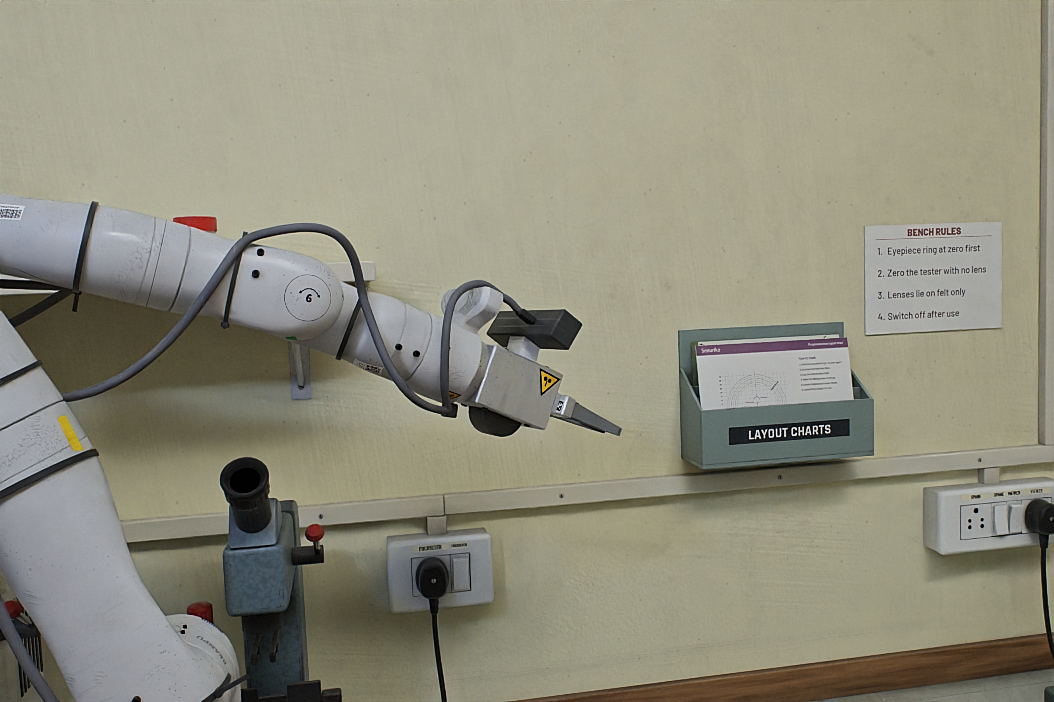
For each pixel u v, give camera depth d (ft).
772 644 4.112
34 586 1.999
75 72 3.399
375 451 3.712
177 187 3.496
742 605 4.070
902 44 4.018
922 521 4.210
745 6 3.870
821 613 4.147
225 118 3.510
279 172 3.562
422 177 3.668
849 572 4.158
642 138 3.827
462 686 3.853
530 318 2.835
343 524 3.709
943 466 4.151
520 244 3.763
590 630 3.943
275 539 2.726
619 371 3.883
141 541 3.517
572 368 3.843
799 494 4.083
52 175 3.410
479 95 3.687
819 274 4.024
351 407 3.681
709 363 3.803
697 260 3.912
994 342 4.213
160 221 2.305
